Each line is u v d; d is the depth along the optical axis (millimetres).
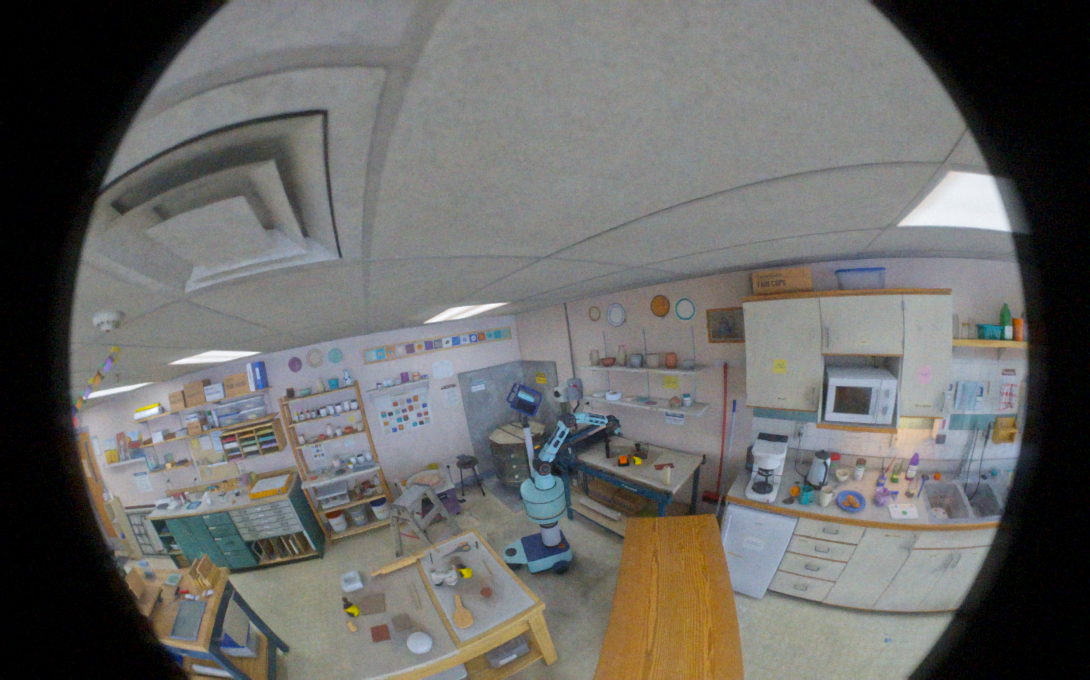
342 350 2612
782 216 520
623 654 531
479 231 593
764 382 1335
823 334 994
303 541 1765
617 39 120
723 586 692
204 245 168
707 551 914
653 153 320
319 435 2296
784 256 1039
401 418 3043
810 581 787
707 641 479
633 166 363
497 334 3880
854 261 892
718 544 930
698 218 612
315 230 368
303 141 153
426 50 111
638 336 2441
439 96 174
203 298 311
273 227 314
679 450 2254
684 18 80
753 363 1382
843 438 1073
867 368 870
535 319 3677
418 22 77
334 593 1372
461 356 3570
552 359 3537
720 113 202
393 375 3010
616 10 86
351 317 1391
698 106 199
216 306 399
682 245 906
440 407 3388
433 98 174
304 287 613
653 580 849
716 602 631
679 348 2126
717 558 851
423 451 3225
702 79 153
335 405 2417
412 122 201
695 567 847
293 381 2221
